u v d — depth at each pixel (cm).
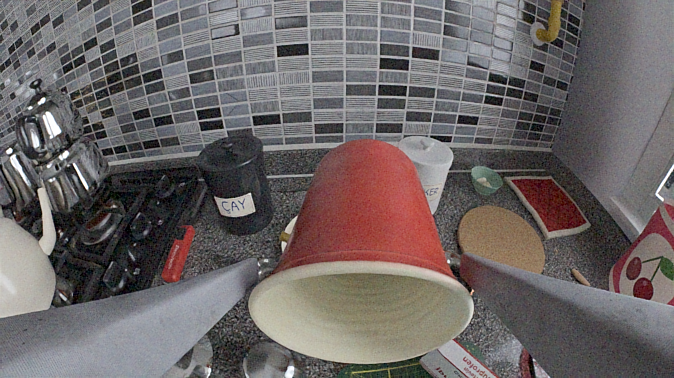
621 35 19.1
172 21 31.3
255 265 9.8
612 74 24.6
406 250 7.5
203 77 38.9
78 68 31.3
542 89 40.3
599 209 32.0
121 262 27.2
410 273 6.4
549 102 42.0
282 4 32.5
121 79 35.9
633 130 22.2
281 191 46.6
